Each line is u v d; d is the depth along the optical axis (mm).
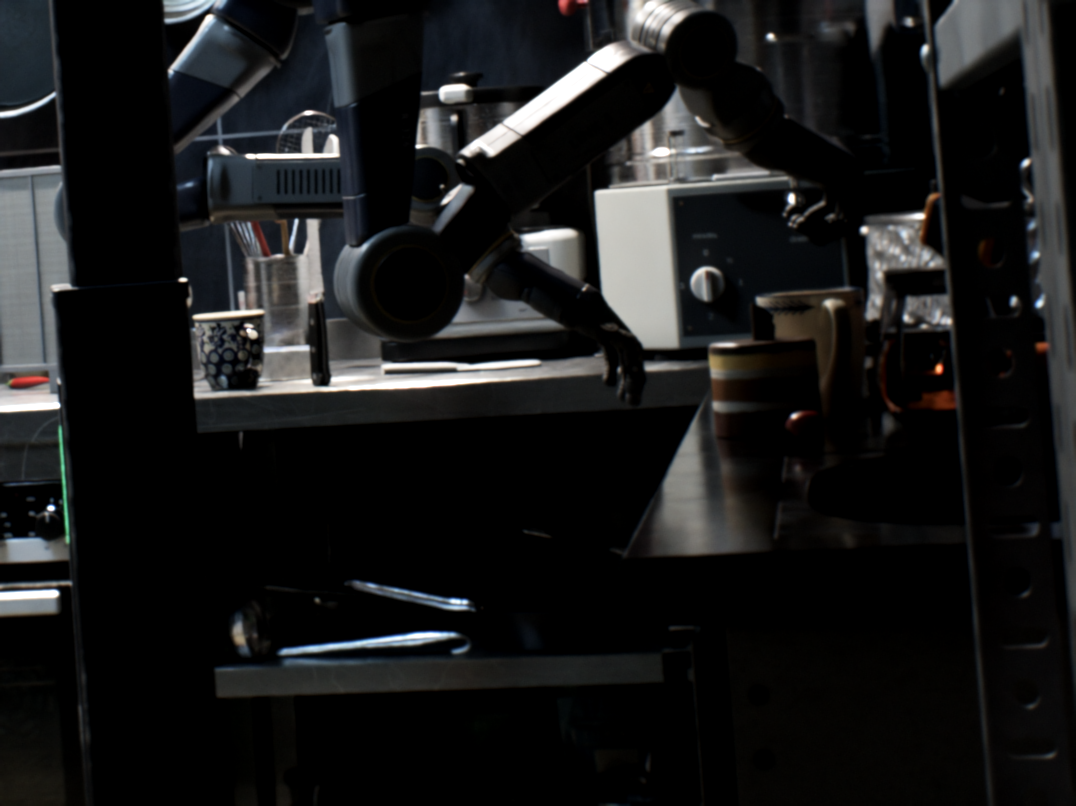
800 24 3289
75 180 2230
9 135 3964
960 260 1227
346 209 2114
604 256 3399
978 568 1223
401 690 3249
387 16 2071
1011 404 1221
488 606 3373
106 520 2206
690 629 1848
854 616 1480
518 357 3615
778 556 1489
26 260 3580
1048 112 618
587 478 3777
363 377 3431
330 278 3859
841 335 2210
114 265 2230
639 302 3347
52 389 3560
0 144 3967
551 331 3520
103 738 2201
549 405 3202
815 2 3295
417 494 3828
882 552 1477
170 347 2218
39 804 3780
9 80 3875
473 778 3714
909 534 1518
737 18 3291
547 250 3510
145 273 2231
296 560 3864
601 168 3779
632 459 3764
